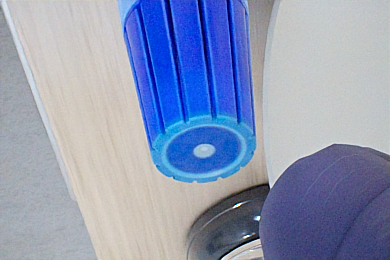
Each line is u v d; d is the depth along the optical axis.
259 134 0.268
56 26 0.226
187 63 0.134
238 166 0.139
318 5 0.206
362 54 0.218
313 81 0.212
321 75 0.213
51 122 0.254
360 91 0.221
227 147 0.136
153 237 0.304
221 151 0.136
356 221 0.075
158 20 0.140
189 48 0.136
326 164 0.080
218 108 0.131
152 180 0.280
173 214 0.295
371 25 0.216
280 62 0.200
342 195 0.077
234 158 0.138
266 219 0.082
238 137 0.134
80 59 0.236
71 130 0.257
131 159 0.271
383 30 0.218
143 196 0.286
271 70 0.197
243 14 0.146
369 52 0.219
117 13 0.225
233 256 0.284
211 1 0.141
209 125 0.131
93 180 0.276
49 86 0.242
